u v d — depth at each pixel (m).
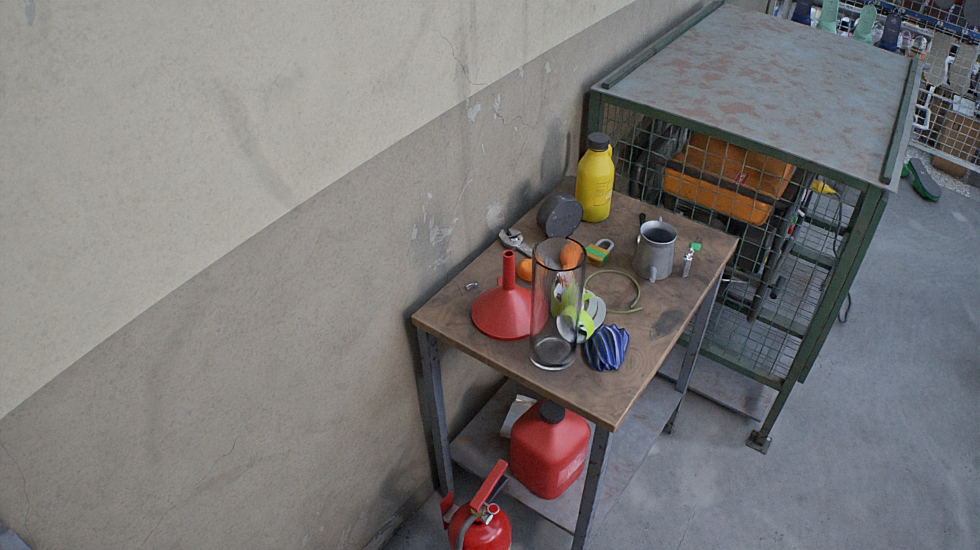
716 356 1.813
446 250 1.365
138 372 0.821
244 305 0.944
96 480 0.818
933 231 2.695
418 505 1.790
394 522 1.703
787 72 1.630
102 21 0.595
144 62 0.658
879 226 2.727
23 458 0.703
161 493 0.937
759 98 1.504
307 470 1.257
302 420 1.179
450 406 1.697
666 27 1.908
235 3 0.722
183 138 0.744
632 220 1.509
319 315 1.102
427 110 1.121
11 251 0.608
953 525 1.626
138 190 0.720
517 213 1.569
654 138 2.218
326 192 0.996
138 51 0.646
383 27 0.947
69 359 0.720
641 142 2.119
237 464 1.069
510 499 1.819
